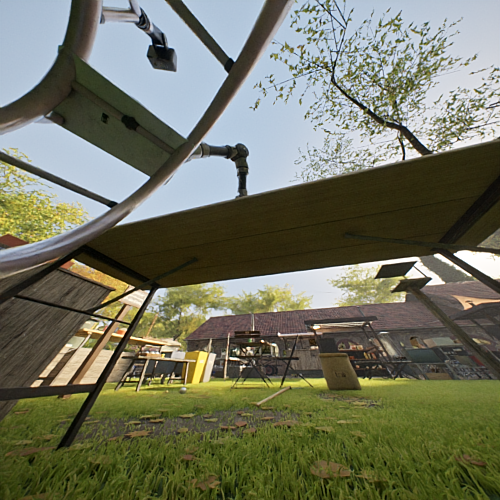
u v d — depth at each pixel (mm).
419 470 355
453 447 456
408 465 387
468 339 1449
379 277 2342
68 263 1772
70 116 506
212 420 824
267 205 524
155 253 731
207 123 531
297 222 585
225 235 638
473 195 499
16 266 208
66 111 496
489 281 556
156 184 574
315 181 468
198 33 379
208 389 2302
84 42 401
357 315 13353
